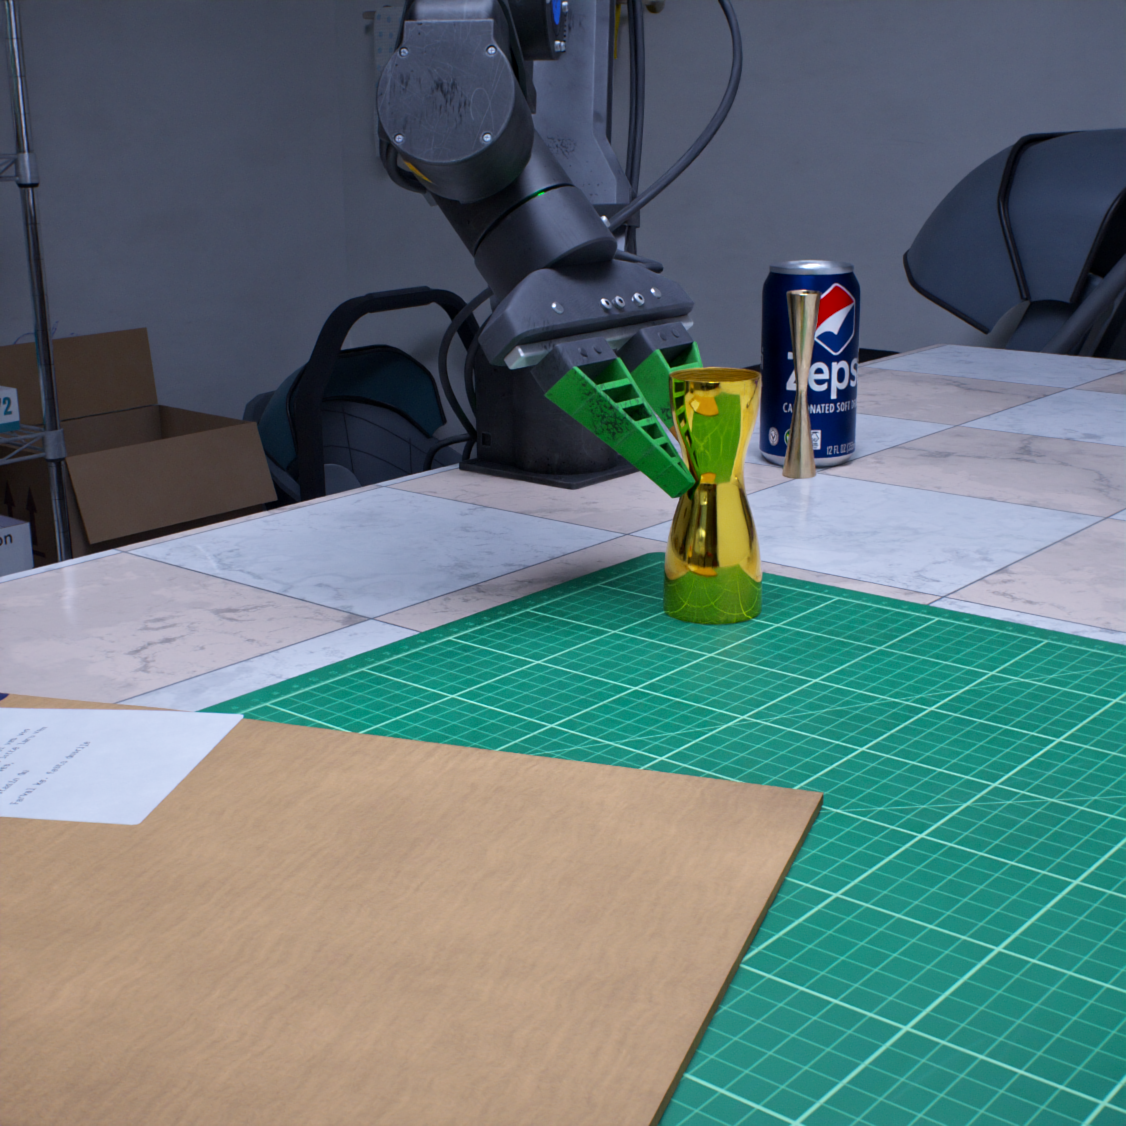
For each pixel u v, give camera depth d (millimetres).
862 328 2648
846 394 1010
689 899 463
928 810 528
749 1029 406
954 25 2439
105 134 2904
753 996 421
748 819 514
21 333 2842
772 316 1004
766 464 1032
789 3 2606
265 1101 373
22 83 2326
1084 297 1855
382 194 3276
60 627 732
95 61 2865
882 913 463
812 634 701
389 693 639
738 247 2765
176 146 3021
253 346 3234
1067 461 1029
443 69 674
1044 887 476
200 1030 401
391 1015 407
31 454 2625
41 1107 372
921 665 661
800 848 503
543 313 691
